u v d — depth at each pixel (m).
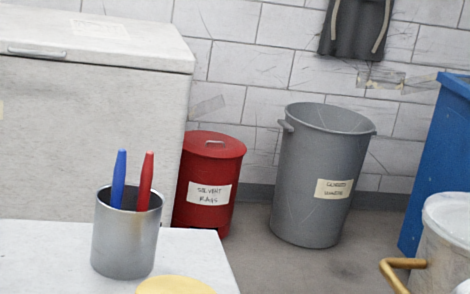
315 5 3.286
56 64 2.476
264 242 3.197
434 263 0.864
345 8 3.288
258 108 3.419
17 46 2.422
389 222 3.628
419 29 3.436
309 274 2.990
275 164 3.548
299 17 3.292
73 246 1.119
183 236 1.211
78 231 1.167
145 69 2.570
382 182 3.711
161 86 2.582
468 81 2.838
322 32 3.309
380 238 3.433
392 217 3.694
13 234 1.123
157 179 2.714
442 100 2.919
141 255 1.046
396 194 3.754
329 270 3.051
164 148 2.673
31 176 2.608
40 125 2.545
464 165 2.711
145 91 2.577
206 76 3.315
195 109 3.356
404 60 3.479
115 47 2.535
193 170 3.002
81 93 2.532
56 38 2.519
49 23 2.725
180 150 2.699
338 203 3.149
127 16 3.133
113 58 2.504
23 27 2.595
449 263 0.845
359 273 3.069
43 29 2.616
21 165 2.585
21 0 3.018
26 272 1.027
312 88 3.436
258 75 3.357
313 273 3.004
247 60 3.319
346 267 3.101
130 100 2.578
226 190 3.058
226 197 3.074
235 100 3.380
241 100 3.386
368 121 3.237
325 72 3.419
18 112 2.511
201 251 1.172
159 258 1.128
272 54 3.332
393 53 3.454
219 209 3.076
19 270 1.029
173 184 2.738
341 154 3.036
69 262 1.073
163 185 2.728
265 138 3.484
